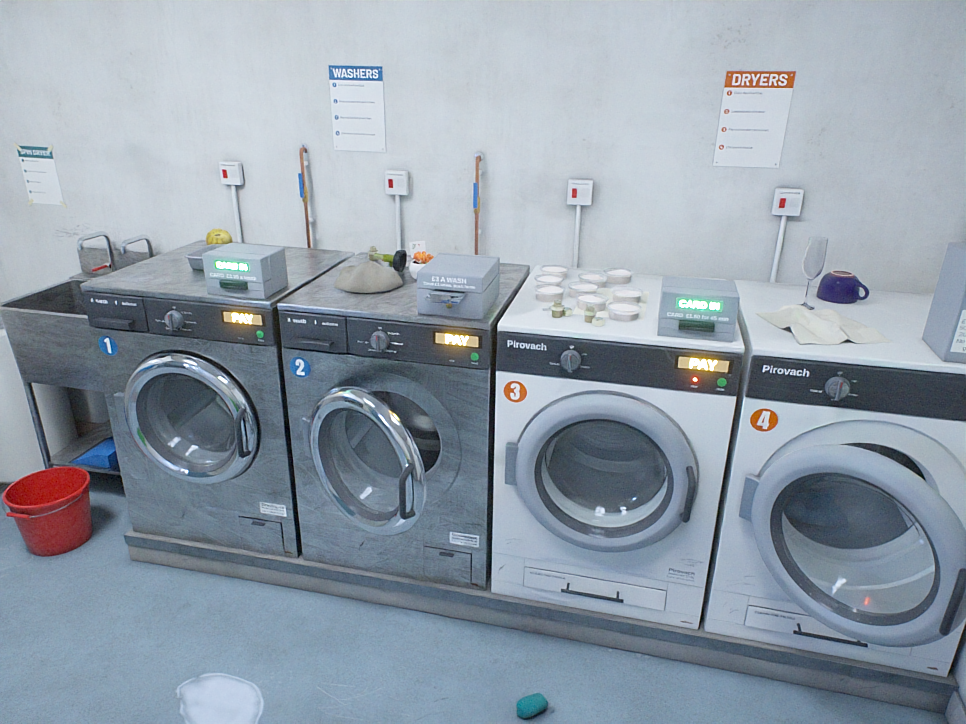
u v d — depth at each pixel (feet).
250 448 7.911
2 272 11.063
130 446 8.480
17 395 10.275
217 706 7.108
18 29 9.480
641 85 7.960
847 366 6.155
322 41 8.604
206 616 8.225
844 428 6.405
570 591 7.582
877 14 7.230
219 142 9.409
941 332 6.112
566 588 7.631
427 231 9.192
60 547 9.177
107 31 9.200
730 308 6.275
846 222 8.001
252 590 8.622
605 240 8.697
